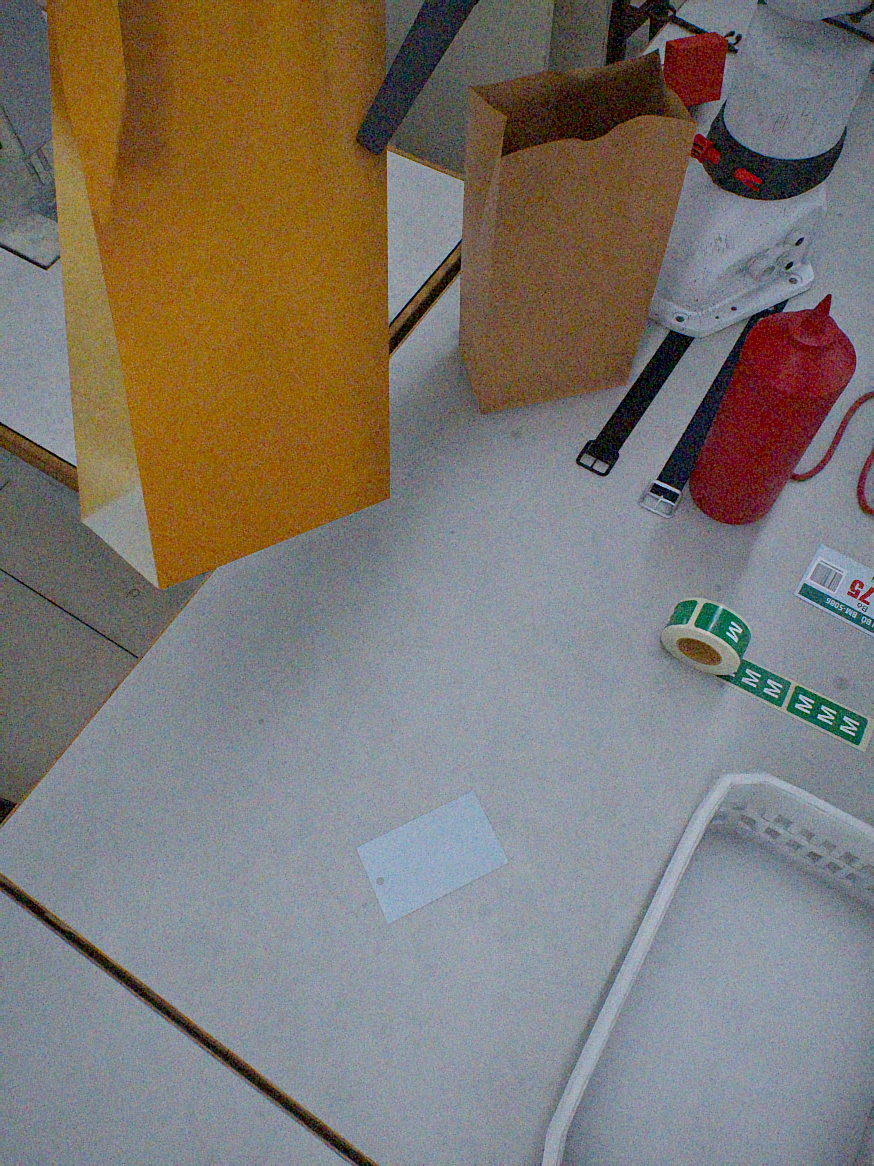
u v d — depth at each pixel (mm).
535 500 791
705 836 650
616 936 623
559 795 670
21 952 628
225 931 631
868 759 677
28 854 659
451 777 678
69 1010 610
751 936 618
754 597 742
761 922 622
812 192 822
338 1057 593
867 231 936
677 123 605
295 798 673
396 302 905
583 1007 603
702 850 646
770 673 710
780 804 583
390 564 765
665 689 706
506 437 824
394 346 899
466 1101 579
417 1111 577
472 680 714
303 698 710
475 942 623
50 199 971
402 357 871
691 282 849
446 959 619
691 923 623
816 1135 563
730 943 617
